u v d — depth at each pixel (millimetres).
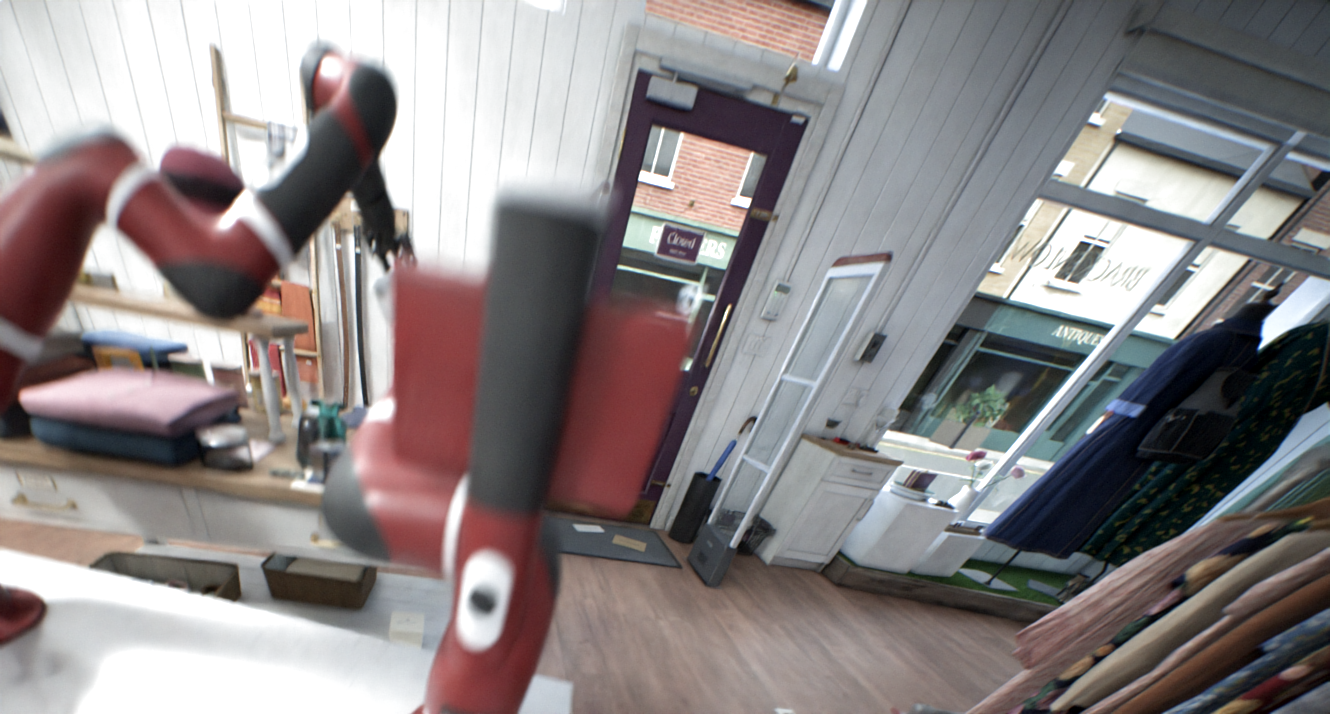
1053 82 1985
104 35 1847
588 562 2680
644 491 3172
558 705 780
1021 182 2192
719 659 2081
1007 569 3525
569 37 1876
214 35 1853
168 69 1907
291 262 2321
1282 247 2409
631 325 339
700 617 2370
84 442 855
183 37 1854
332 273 2353
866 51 1918
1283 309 2761
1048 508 2743
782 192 2190
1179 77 1952
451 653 511
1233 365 2261
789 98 1995
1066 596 3044
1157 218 2312
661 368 352
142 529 1002
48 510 965
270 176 655
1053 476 2714
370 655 802
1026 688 1499
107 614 774
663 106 2005
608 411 376
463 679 512
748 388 2750
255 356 2390
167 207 617
